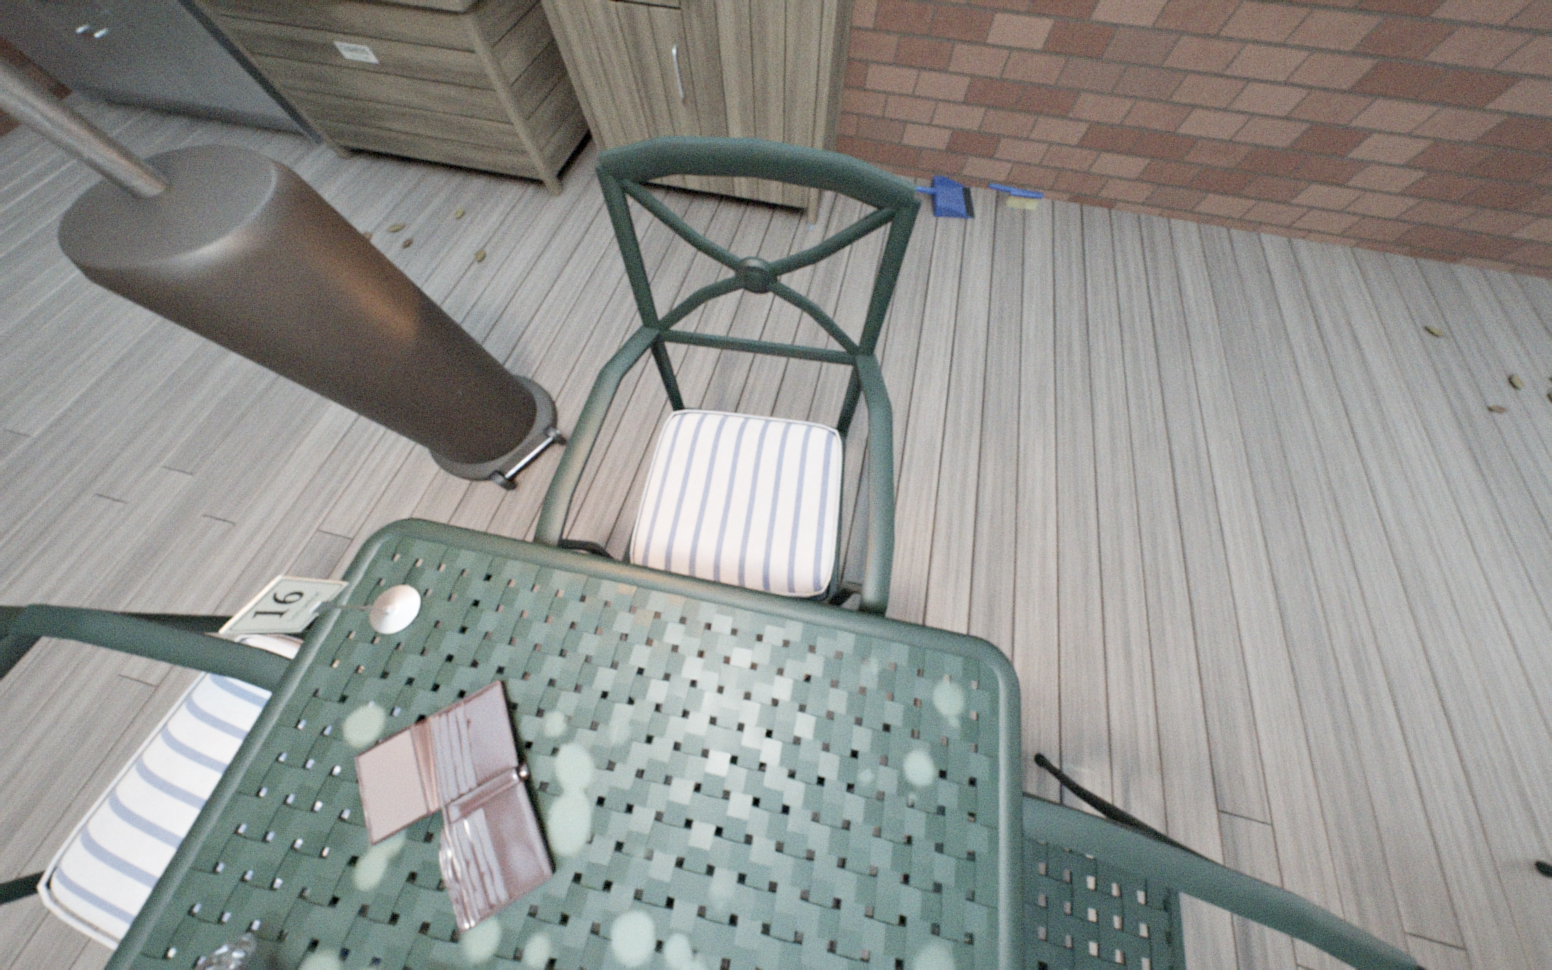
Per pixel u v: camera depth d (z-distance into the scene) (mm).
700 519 747
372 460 1306
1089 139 1594
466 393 1029
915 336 1516
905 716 409
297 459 1304
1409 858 945
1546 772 1012
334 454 1313
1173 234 1737
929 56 1483
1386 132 1389
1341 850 949
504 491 1271
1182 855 418
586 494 1276
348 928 346
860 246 1695
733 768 392
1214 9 1238
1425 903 915
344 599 447
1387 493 1292
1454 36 1182
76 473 1280
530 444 1270
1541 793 995
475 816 365
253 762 390
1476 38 1176
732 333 1514
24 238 1672
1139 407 1407
